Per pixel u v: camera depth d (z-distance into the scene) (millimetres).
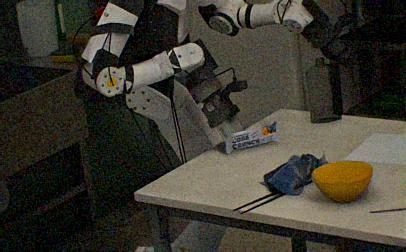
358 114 5189
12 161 3910
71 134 4117
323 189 2912
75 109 4121
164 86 3518
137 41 3417
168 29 3391
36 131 3984
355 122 3481
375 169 3112
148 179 5260
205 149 3539
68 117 4098
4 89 4385
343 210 2886
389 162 3145
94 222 4906
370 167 2957
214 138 3623
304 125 3514
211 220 3076
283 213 2916
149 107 3494
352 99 5448
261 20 3689
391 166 3117
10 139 3894
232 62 5246
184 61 3306
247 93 5251
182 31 3432
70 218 4892
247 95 5255
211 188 3134
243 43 5175
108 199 5065
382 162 3151
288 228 2928
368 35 5088
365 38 5049
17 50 4502
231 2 3746
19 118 3917
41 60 4312
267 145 3392
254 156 3321
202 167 3291
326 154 3263
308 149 3318
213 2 3719
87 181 4851
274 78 5134
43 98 3995
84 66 3274
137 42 3419
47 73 4217
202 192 3116
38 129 3990
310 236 2894
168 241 3228
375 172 3092
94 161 4975
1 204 4210
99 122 4978
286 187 3025
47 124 4021
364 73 5512
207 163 3316
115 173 5085
